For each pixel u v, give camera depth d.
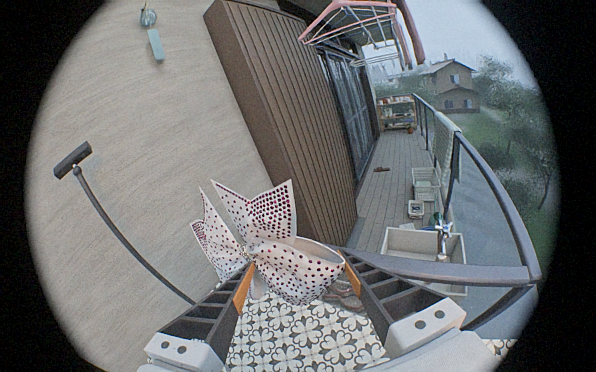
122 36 0.231
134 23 0.241
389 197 1.778
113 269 0.316
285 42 0.699
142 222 0.416
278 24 0.649
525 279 0.108
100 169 0.297
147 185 0.430
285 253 0.109
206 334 0.061
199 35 0.472
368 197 1.926
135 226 0.396
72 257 0.202
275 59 0.662
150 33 0.291
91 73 0.198
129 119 0.353
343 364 0.240
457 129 0.780
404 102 3.064
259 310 0.430
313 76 0.940
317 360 0.266
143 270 0.402
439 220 0.383
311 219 0.961
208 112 0.588
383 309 0.054
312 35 1.118
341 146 1.287
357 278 0.084
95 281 0.254
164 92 0.432
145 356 0.311
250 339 0.351
